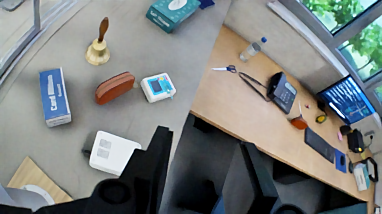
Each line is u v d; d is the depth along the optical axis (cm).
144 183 5.5
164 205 137.5
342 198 220.1
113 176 46.6
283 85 126.0
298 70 149.6
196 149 171.6
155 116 60.0
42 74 40.1
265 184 6.4
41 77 39.7
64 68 49.8
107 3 66.9
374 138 185.6
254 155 8.2
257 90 121.5
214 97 103.9
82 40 56.1
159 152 7.0
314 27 128.0
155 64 67.5
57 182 37.7
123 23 67.2
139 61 64.6
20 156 34.0
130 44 65.4
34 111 40.6
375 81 144.6
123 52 62.8
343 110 140.2
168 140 8.2
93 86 53.1
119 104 55.5
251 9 121.7
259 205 5.9
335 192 236.3
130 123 55.0
